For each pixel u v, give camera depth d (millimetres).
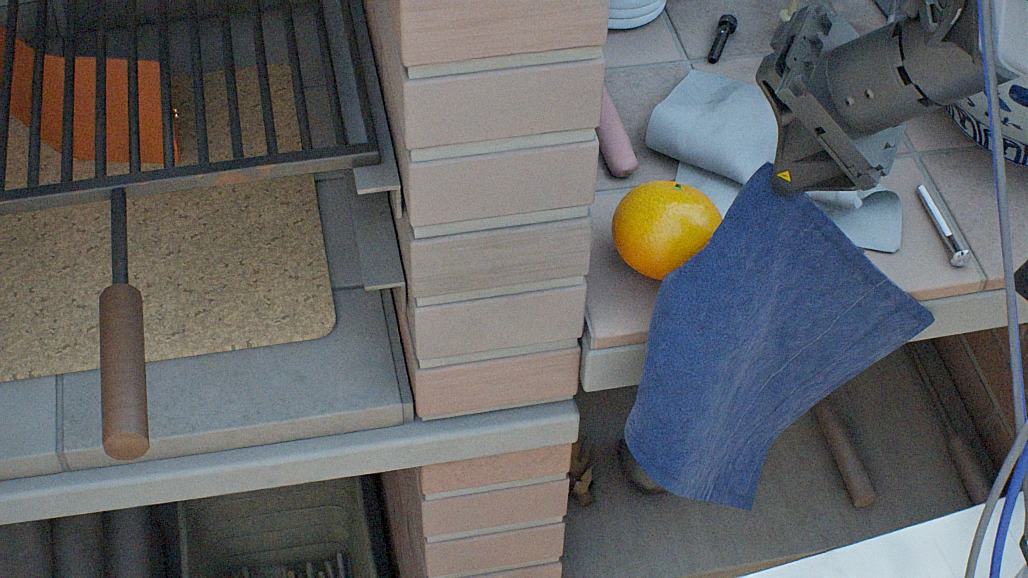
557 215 933
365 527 1678
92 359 1062
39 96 963
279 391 1051
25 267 1124
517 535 1193
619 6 1217
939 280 1053
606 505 1413
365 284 987
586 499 1400
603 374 1040
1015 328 683
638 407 1011
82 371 1060
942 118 1177
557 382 1055
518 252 945
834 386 1112
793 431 1476
